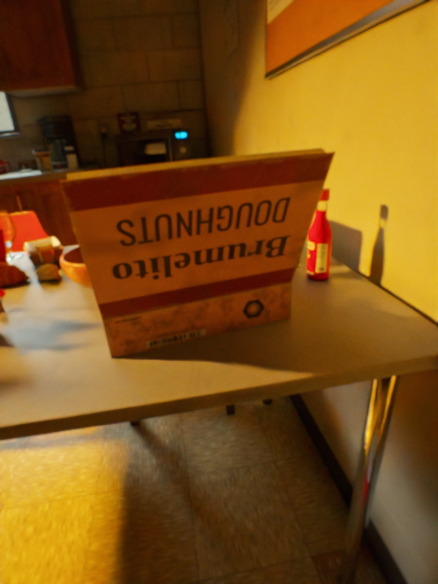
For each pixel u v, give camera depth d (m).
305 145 0.964
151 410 0.422
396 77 0.573
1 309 0.685
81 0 2.179
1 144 2.443
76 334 0.585
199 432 1.304
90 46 2.292
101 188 0.335
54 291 0.768
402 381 0.672
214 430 1.307
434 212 0.534
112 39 2.294
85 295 0.734
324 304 0.614
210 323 0.536
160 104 2.503
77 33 2.251
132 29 2.288
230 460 1.180
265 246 0.469
